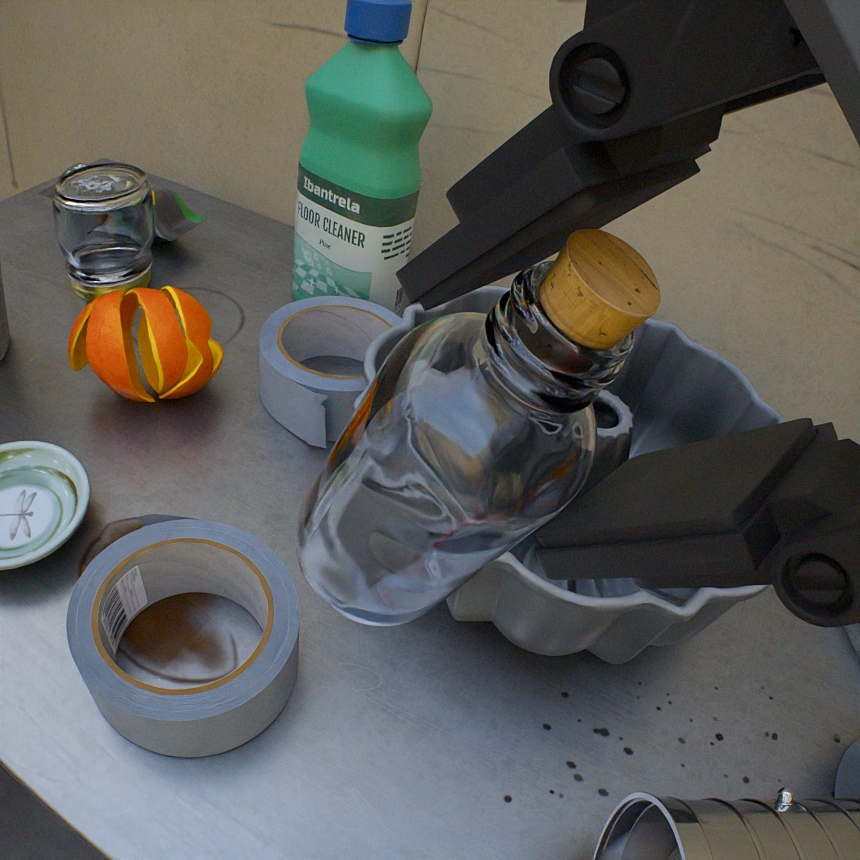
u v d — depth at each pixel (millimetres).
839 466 78
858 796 301
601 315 85
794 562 75
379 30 406
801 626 407
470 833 295
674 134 71
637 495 101
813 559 72
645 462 115
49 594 349
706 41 55
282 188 671
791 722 355
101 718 306
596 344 90
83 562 367
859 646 394
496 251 86
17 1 694
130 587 332
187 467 430
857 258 438
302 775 305
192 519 348
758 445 93
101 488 407
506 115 517
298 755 312
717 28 53
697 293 522
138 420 453
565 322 88
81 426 441
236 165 683
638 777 324
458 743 328
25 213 638
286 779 302
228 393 486
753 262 484
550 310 89
